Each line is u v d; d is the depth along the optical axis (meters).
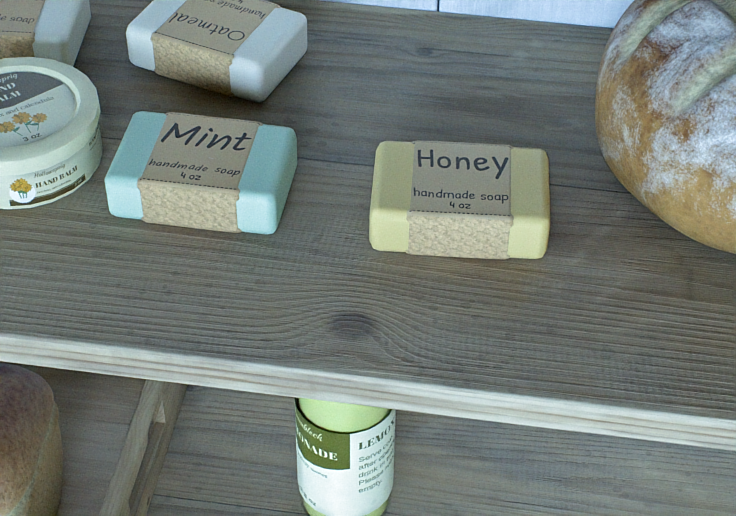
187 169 0.711
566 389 0.650
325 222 0.726
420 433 1.028
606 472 1.005
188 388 1.056
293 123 0.782
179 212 0.713
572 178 0.752
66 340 0.669
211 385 0.673
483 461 1.011
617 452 1.018
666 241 0.719
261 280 0.697
